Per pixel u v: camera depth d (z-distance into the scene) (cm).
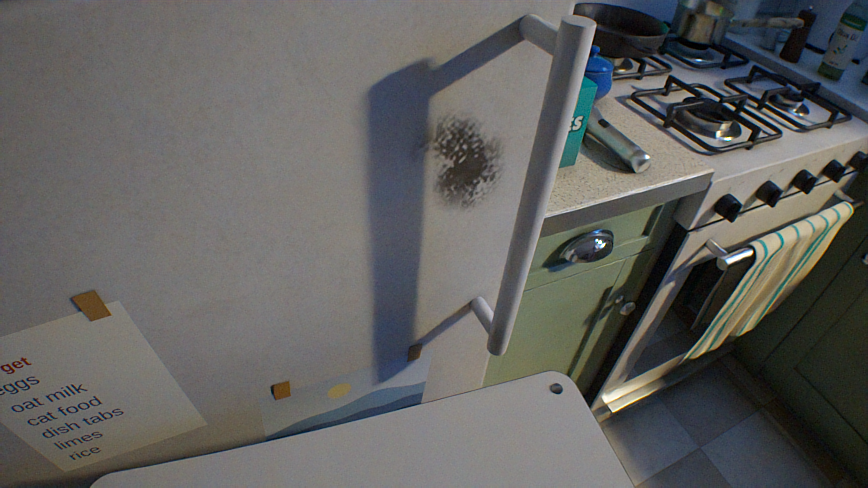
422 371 58.1
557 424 41.9
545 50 31.4
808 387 124.9
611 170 66.9
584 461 39.5
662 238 82.9
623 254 79.7
